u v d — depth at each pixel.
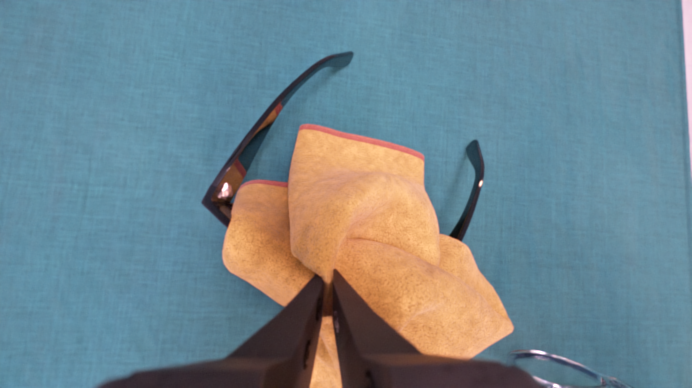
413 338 0.135
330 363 0.129
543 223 0.217
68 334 0.165
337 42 0.206
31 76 0.175
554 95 0.229
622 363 0.216
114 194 0.176
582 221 0.222
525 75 0.227
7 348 0.161
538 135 0.224
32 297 0.165
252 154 0.164
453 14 0.223
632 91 0.241
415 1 0.219
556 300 0.213
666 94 0.246
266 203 0.165
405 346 0.069
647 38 0.249
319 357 0.132
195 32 0.192
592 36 0.240
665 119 0.243
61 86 0.177
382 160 0.199
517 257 0.211
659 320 0.224
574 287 0.216
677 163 0.241
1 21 0.176
